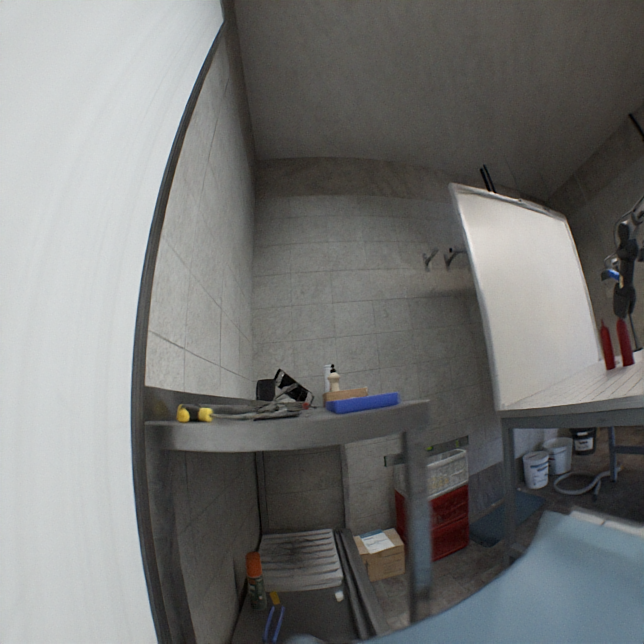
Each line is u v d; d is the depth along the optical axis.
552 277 1.049
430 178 2.056
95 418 0.205
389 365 1.583
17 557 0.069
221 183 0.932
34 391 0.120
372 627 0.512
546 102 1.207
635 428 0.961
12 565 0.063
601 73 0.798
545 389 0.863
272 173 1.877
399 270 1.758
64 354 0.164
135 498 0.258
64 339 0.165
